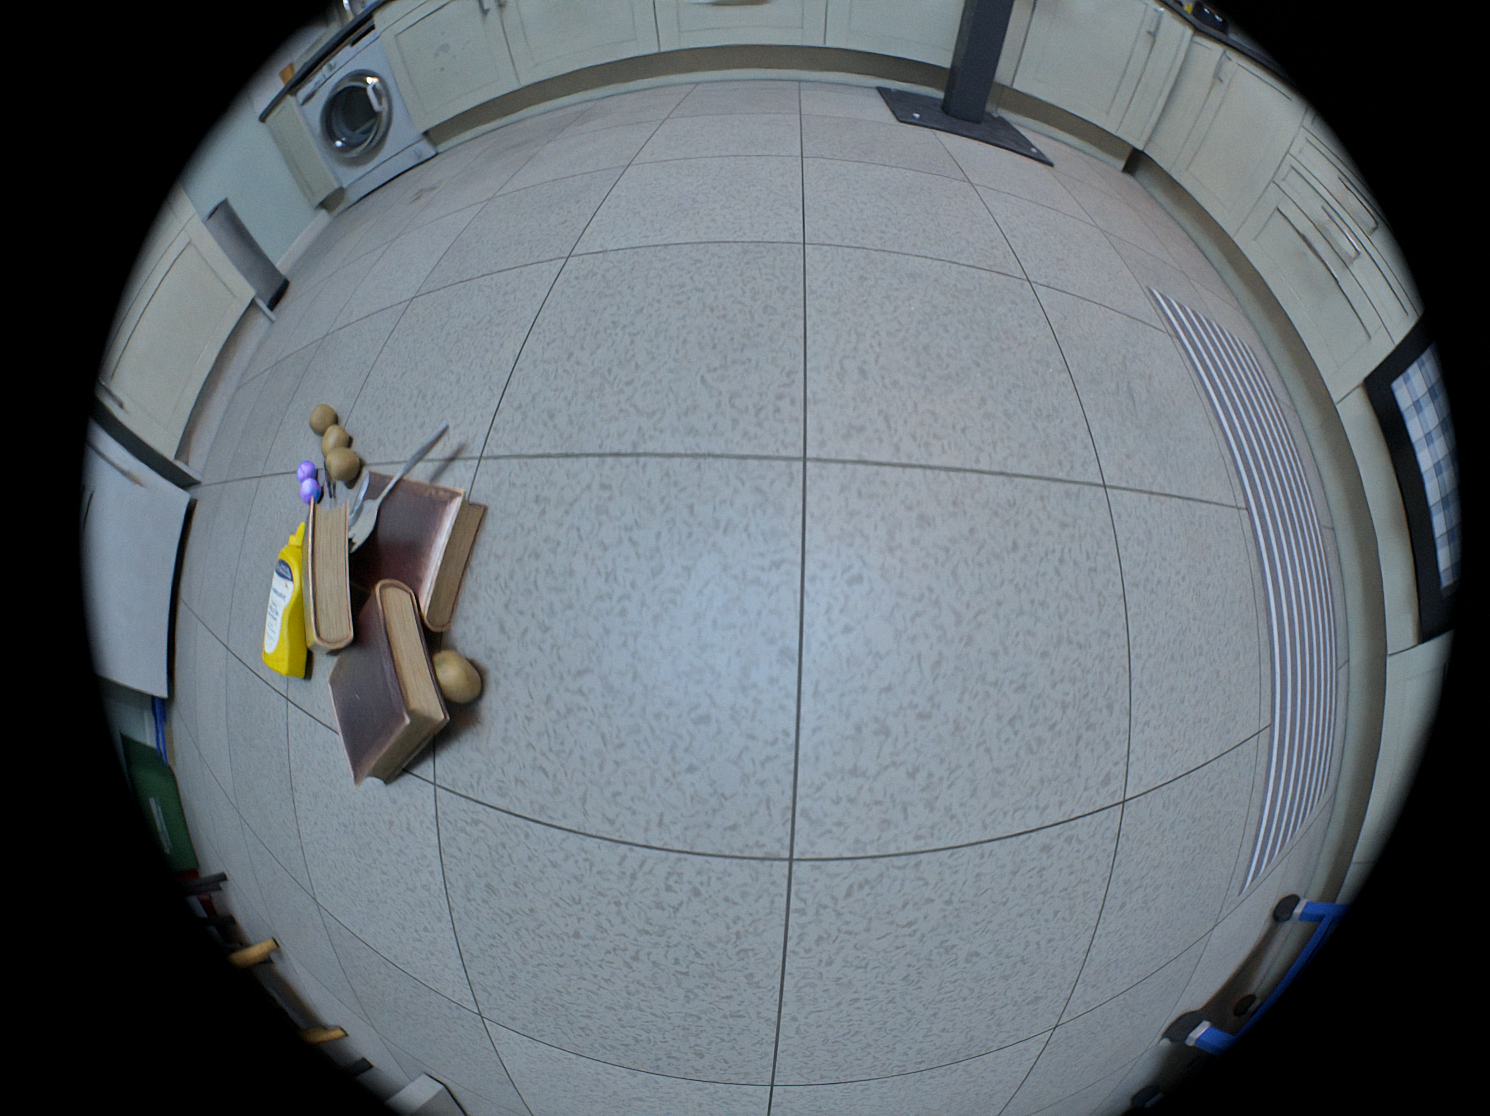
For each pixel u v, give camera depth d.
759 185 0.528
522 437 0.374
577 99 0.822
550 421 0.379
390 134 0.624
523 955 0.208
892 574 0.332
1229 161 0.320
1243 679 0.281
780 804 0.275
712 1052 0.177
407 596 0.270
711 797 0.276
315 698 0.274
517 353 0.412
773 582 0.330
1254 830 0.198
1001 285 0.456
